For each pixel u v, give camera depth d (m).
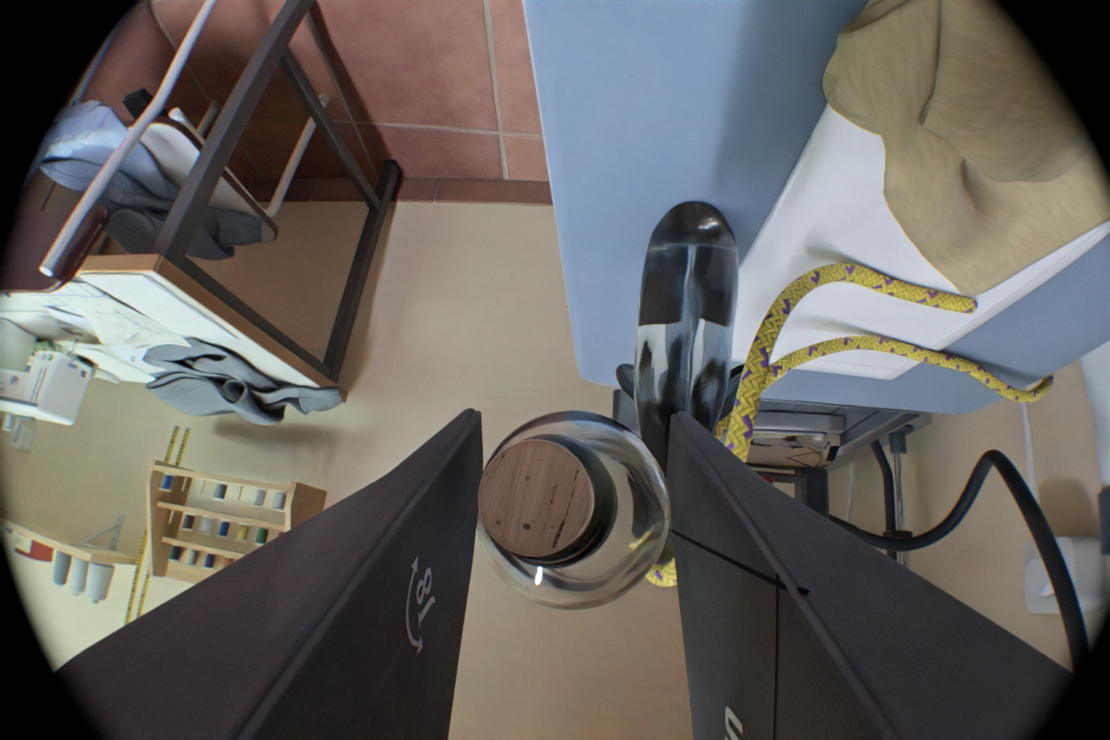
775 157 0.210
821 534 0.052
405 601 0.056
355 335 1.380
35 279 0.643
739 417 0.202
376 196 1.394
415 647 0.059
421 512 0.060
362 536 0.051
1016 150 0.135
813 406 0.542
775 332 0.219
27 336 1.024
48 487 1.305
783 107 0.185
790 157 0.208
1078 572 0.421
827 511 0.559
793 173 0.215
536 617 1.110
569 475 0.066
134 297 0.773
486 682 1.073
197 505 1.253
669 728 1.016
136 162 0.850
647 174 0.230
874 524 0.961
